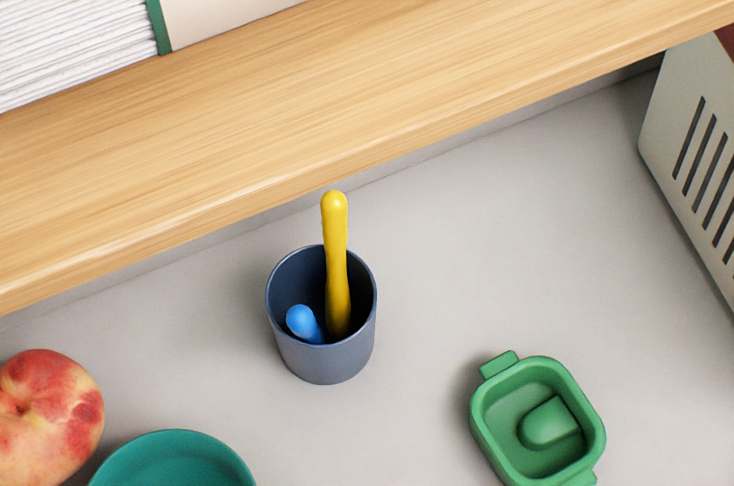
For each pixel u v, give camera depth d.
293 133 0.561
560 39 0.577
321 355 0.955
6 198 0.550
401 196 1.077
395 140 0.563
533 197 1.076
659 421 1.006
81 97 0.568
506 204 1.074
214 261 1.057
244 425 1.007
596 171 1.084
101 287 1.040
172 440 0.942
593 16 0.581
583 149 1.092
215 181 0.552
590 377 1.019
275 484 0.990
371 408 1.011
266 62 0.574
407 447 0.999
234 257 1.058
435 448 0.999
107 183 0.552
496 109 0.577
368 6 0.584
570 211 1.071
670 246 1.059
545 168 1.086
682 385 1.016
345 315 0.991
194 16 0.558
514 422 1.000
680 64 0.940
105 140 0.560
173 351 1.029
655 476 0.990
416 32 0.579
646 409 1.009
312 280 1.013
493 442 0.965
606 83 1.104
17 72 0.544
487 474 0.991
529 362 0.988
